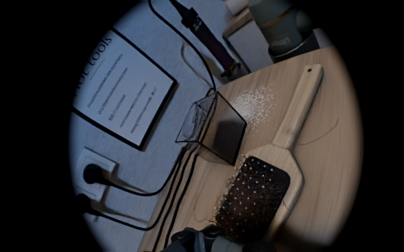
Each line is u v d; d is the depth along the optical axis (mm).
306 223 113
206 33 293
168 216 292
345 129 119
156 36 341
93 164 266
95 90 259
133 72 306
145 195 319
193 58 417
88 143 266
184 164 329
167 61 367
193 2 398
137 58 308
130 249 328
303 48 220
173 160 398
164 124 375
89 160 260
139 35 314
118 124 295
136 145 324
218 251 69
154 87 341
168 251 65
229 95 326
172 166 397
